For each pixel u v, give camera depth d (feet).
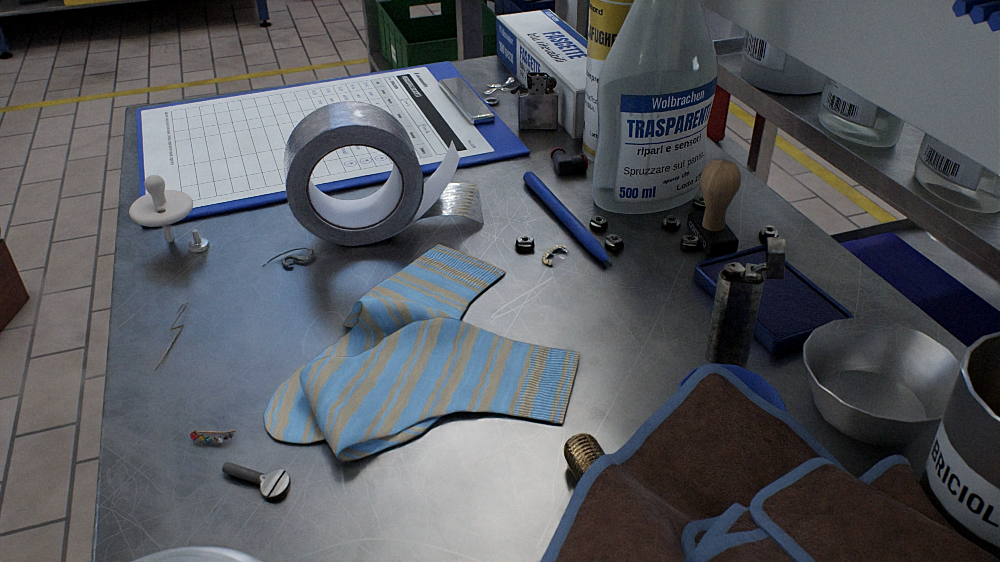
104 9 13.012
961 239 2.125
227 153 2.349
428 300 1.777
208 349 1.675
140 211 1.926
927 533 1.107
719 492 1.303
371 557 1.267
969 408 1.098
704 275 1.785
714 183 1.838
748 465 1.325
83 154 8.930
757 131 6.305
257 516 1.334
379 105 2.598
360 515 1.332
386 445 1.444
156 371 1.624
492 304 1.778
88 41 11.829
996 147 1.380
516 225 2.035
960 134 1.445
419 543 1.286
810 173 8.270
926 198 2.353
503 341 1.656
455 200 2.031
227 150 2.364
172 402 1.552
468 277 1.844
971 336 3.384
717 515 1.297
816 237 1.965
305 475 1.402
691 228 1.985
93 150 9.003
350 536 1.299
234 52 11.353
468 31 5.054
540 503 1.344
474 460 1.421
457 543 1.285
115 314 1.775
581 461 1.340
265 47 11.488
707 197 1.873
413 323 1.637
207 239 2.011
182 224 2.070
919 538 1.106
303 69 10.793
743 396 1.429
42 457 5.393
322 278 1.869
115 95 10.219
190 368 1.629
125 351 1.675
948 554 1.079
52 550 4.806
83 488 5.176
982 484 1.104
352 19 12.383
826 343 1.551
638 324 1.713
